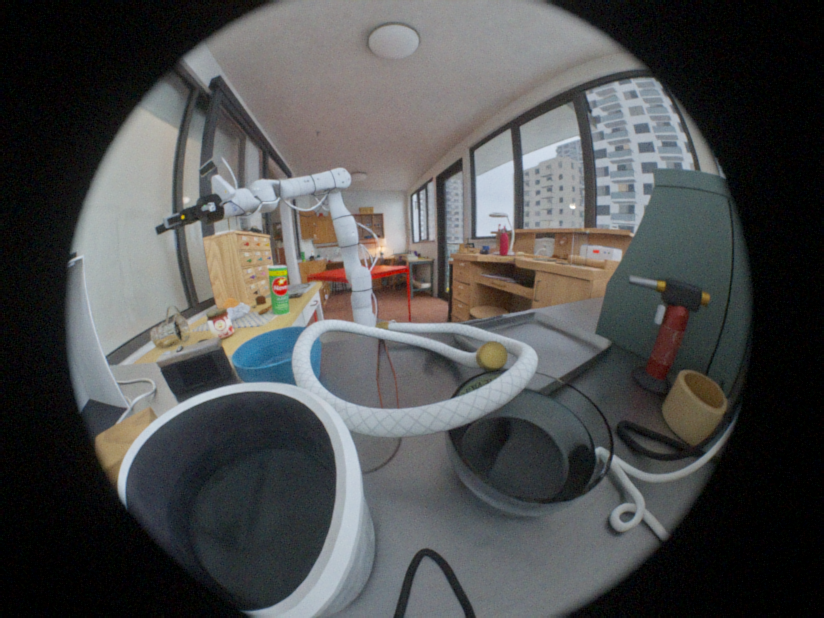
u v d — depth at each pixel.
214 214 0.325
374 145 2.172
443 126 1.754
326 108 1.275
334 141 1.932
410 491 0.117
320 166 2.605
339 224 0.727
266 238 1.108
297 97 1.022
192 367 0.198
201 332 0.511
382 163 2.797
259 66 0.534
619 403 0.157
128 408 0.113
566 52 0.393
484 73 0.873
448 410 0.103
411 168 3.079
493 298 1.719
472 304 1.670
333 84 0.972
